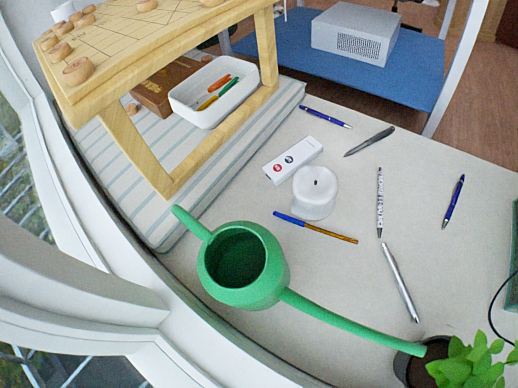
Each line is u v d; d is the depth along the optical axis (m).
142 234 0.312
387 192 0.401
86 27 0.336
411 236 0.335
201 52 0.732
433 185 0.400
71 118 0.169
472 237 0.312
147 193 0.365
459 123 1.103
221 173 0.401
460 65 0.646
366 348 0.219
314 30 1.175
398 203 0.383
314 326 0.250
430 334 0.216
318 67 1.103
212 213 0.387
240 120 0.470
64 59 0.242
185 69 0.574
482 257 0.282
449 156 0.445
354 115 0.553
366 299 0.272
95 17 0.379
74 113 0.173
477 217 0.337
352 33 1.071
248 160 0.462
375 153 0.469
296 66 1.117
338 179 0.430
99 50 0.243
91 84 0.194
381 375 0.186
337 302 0.273
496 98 1.236
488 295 0.233
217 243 0.283
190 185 0.380
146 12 0.335
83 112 0.178
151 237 0.308
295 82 0.584
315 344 0.230
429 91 0.946
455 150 0.455
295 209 0.378
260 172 0.450
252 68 0.551
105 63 0.214
